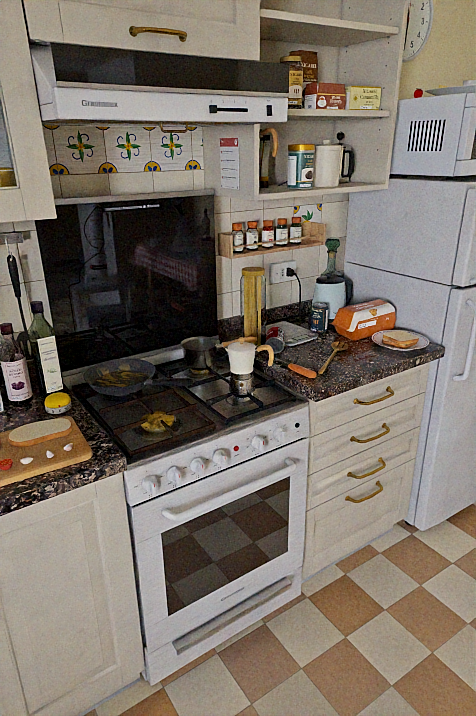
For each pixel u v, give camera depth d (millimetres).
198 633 1577
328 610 1884
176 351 1843
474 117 1664
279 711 1561
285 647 1751
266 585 1724
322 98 1618
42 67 1089
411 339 1823
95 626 1391
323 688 1623
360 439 1811
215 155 1678
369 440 1755
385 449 1907
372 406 1773
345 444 1769
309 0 1759
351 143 1933
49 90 1061
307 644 1760
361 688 1623
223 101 1239
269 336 1780
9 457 1194
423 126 1793
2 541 1160
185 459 1356
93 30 1150
